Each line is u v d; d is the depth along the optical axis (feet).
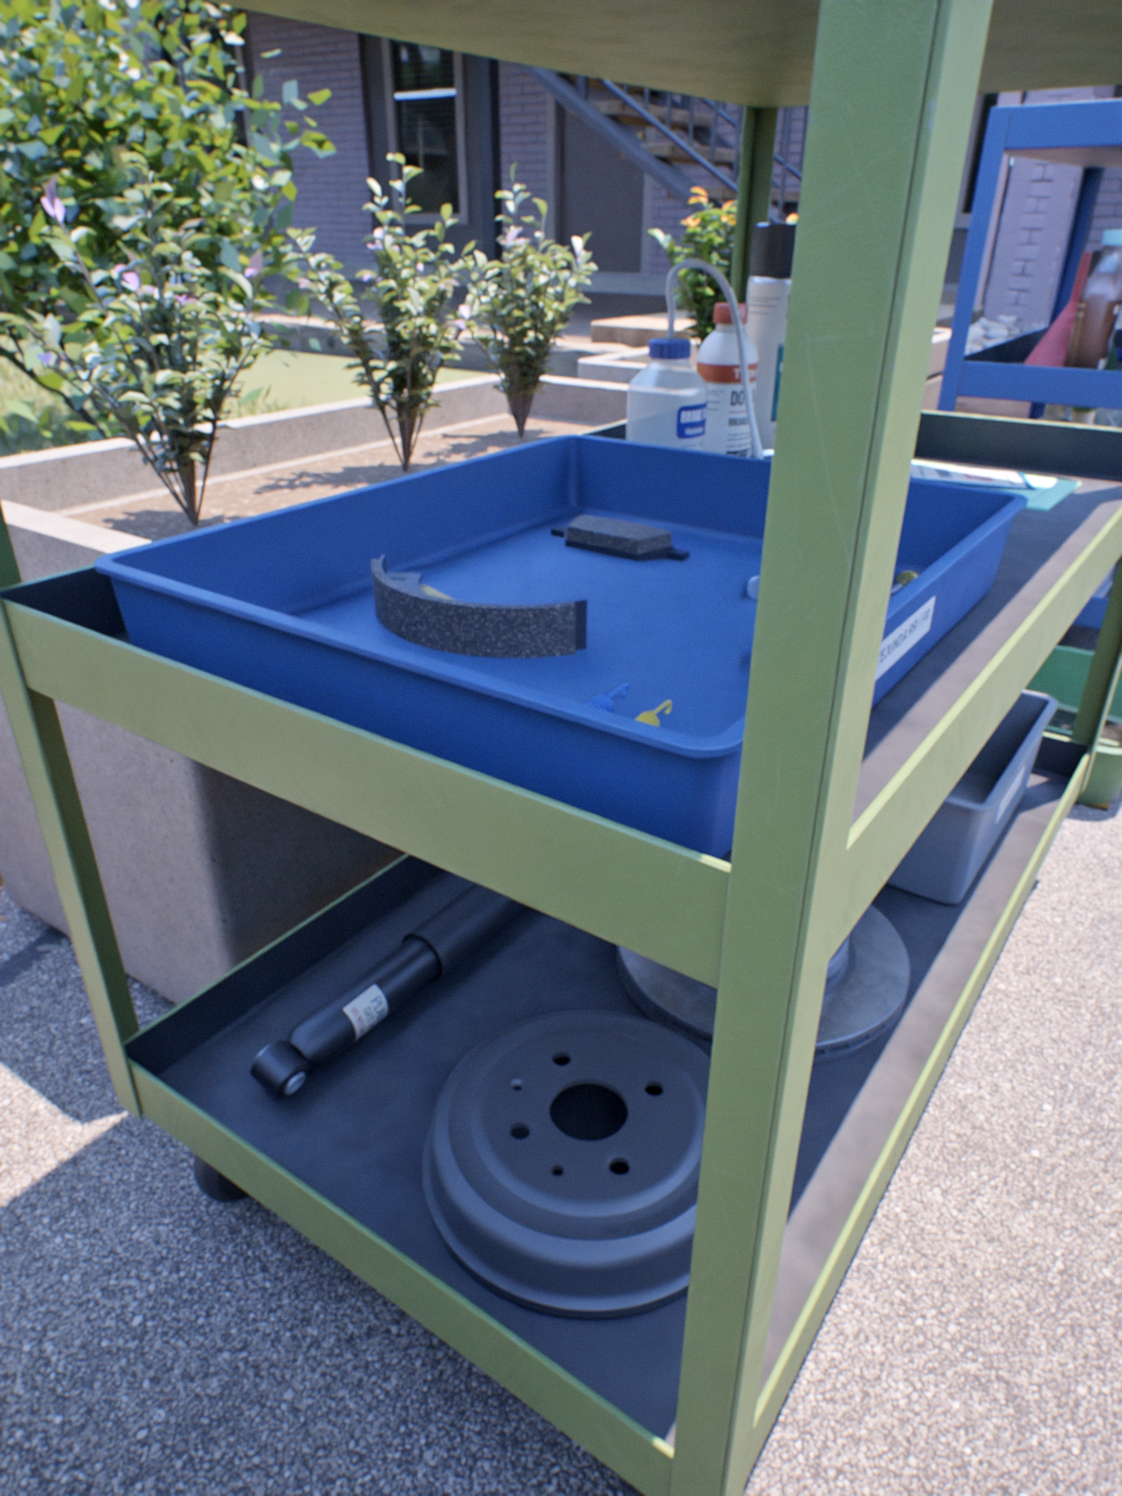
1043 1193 2.764
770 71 2.740
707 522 2.784
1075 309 5.590
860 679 0.952
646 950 1.213
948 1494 2.119
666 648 2.051
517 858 1.284
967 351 13.409
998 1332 2.422
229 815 2.775
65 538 2.536
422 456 4.341
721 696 1.845
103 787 2.952
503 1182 2.089
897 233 0.749
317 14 2.012
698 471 2.749
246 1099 2.488
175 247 2.869
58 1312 2.453
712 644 2.072
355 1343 2.385
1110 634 3.662
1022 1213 2.708
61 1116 2.979
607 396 4.913
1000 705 1.741
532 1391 1.826
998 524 2.098
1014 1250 2.612
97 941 2.298
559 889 1.261
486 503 2.697
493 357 4.416
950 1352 2.378
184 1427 2.224
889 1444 2.201
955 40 0.702
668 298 2.934
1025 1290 2.516
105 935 2.312
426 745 1.522
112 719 1.764
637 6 1.907
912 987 2.864
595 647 2.054
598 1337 1.967
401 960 2.748
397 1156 2.338
